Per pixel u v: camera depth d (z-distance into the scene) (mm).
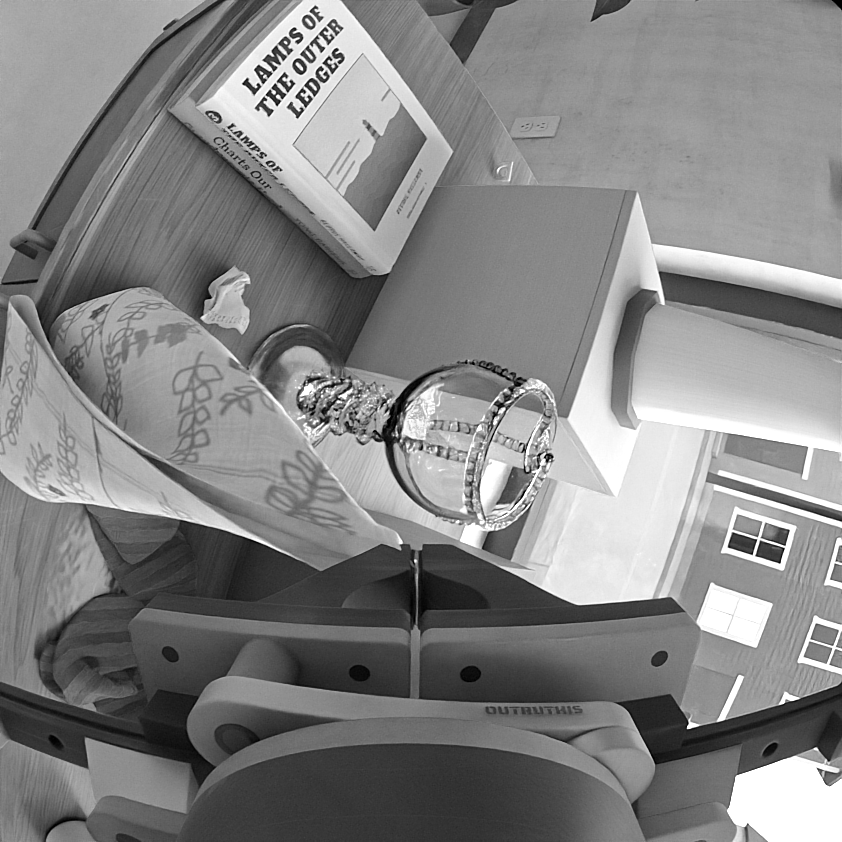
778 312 732
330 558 172
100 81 664
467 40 1262
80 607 376
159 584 418
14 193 624
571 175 939
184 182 367
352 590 110
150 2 660
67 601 365
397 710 54
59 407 220
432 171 494
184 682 71
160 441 217
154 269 371
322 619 75
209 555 478
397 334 538
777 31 732
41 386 230
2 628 316
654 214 821
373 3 441
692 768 59
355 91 391
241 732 52
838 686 66
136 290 304
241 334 452
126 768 59
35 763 341
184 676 71
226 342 442
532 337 456
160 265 374
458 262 532
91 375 264
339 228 432
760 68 747
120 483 211
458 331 500
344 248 475
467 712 54
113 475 210
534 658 69
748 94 756
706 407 448
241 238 425
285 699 54
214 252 409
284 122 351
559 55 1059
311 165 383
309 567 463
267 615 75
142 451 188
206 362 221
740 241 719
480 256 520
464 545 633
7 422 254
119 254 344
